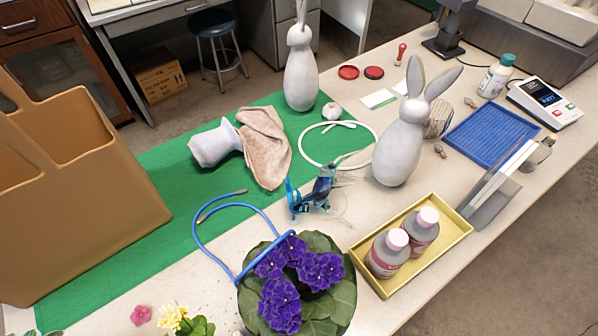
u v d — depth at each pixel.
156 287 0.527
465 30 0.958
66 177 0.403
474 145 0.710
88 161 0.409
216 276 0.537
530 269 1.376
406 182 0.653
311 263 0.364
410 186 0.647
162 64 1.964
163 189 0.648
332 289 0.397
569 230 1.489
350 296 0.388
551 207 1.567
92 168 0.419
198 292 0.521
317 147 0.715
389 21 2.728
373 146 0.716
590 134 0.731
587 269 1.373
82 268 0.530
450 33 0.897
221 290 0.523
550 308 1.277
